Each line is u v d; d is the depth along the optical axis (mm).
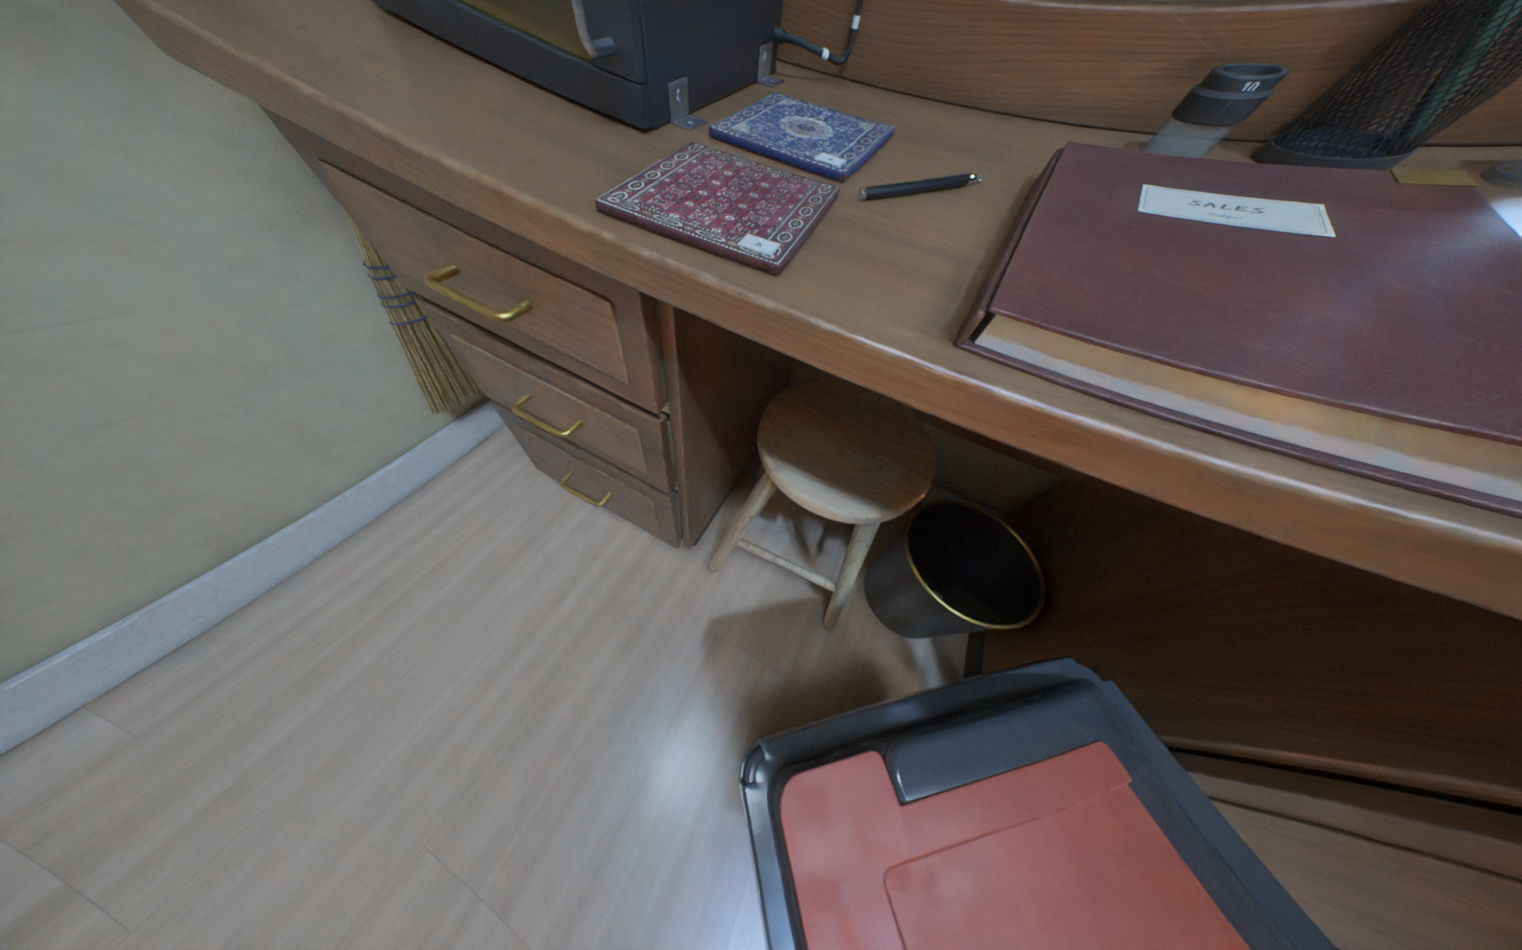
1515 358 200
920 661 842
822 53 499
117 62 514
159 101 534
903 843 297
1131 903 307
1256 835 473
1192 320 211
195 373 625
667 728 731
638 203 281
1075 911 297
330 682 738
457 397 890
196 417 644
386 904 609
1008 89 480
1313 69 417
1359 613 392
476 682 748
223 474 694
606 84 359
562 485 751
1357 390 185
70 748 694
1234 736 417
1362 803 367
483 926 601
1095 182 312
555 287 365
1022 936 286
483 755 692
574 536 925
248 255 614
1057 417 210
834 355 247
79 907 616
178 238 571
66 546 627
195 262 586
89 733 702
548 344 448
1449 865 364
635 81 346
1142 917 305
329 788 667
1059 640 633
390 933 597
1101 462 218
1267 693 411
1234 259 249
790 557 947
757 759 366
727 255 262
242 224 601
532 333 447
